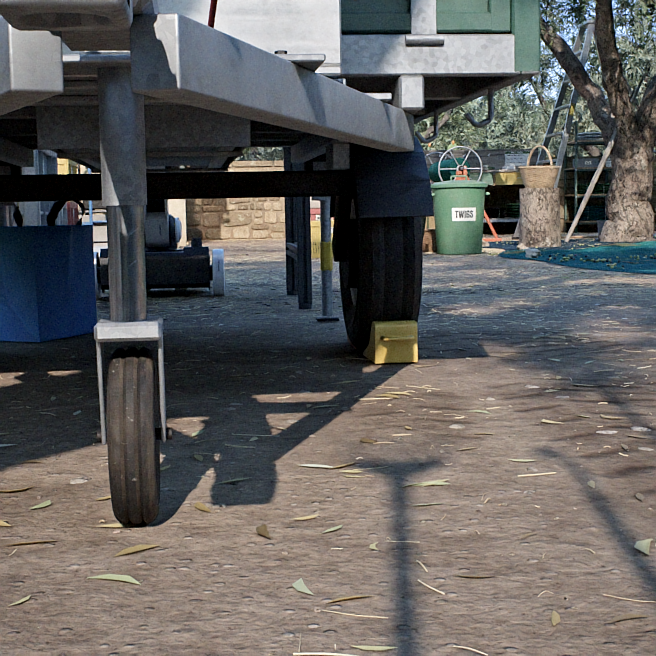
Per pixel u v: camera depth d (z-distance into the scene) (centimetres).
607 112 1233.7
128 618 107.6
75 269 360.1
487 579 116.8
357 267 296.3
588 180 1717.6
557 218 1094.8
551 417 206.5
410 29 191.3
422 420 206.0
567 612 106.9
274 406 223.8
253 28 148.7
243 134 209.3
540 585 114.6
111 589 116.2
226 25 148.3
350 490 154.6
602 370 261.9
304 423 205.6
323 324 384.2
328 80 143.3
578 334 341.3
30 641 102.5
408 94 191.6
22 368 287.1
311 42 149.7
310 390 243.2
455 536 132.6
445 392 237.3
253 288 575.2
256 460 175.0
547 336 335.1
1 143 315.7
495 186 1703.0
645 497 148.8
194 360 293.7
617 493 151.1
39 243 345.8
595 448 179.3
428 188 278.7
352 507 146.1
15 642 102.3
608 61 1142.4
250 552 127.8
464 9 193.2
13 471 171.4
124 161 130.4
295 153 375.2
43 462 177.0
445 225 954.8
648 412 209.2
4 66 95.7
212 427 203.1
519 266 734.9
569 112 1290.1
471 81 226.4
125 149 130.3
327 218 386.9
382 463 170.9
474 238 955.3
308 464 169.7
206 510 145.1
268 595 113.4
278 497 151.8
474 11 193.4
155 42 95.9
